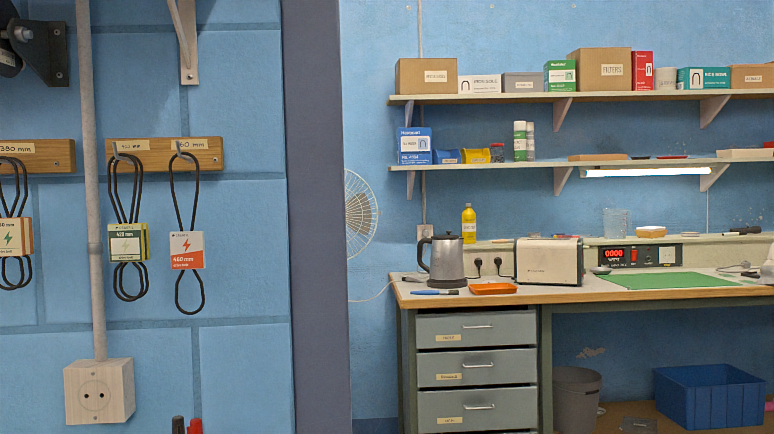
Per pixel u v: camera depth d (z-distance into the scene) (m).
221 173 0.854
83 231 0.846
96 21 0.831
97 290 0.830
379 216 3.055
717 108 2.976
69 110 0.836
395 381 3.107
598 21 3.067
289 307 0.871
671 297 2.443
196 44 0.834
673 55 3.100
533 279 2.605
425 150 2.856
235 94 0.847
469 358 2.419
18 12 0.825
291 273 0.876
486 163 2.881
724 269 2.898
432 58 2.789
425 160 2.859
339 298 0.882
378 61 3.012
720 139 3.140
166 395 0.865
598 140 3.101
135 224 0.790
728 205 3.163
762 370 3.225
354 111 3.018
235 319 0.867
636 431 2.796
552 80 2.870
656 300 2.481
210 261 0.859
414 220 3.067
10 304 0.845
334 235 0.876
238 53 0.845
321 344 0.884
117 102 0.839
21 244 0.782
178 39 0.840
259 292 0.866
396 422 3.120
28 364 0.851
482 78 2.856
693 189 3.146
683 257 2.956
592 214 3.121
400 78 2.782
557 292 2.445
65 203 0.842
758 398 2.806
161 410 0.866
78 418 0.816
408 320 2.419
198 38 0.840
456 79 2.806
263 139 0.853
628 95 2.846
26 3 0.826
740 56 3.122
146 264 0.853
